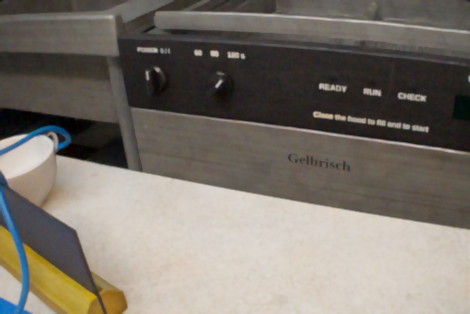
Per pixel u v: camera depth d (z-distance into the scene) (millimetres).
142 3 907
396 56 584
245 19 714
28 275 335
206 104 737
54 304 335
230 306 352
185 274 385
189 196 485
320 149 705
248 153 761
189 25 757
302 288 364
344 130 667
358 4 1145
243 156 768
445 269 366
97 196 493
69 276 338
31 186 440
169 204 475
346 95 639
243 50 665
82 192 501
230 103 719
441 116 598
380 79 608
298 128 704
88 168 546
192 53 700
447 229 410
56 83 1008
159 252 411
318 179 733
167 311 350
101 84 956
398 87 603
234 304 353
